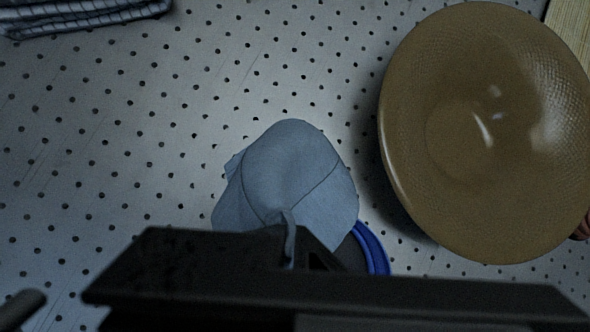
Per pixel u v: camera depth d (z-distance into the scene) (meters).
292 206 0.197
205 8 0.245
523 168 0.247
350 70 0.267
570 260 0.299
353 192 0.226
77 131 0.219
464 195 0.227
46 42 0.219
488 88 0.256
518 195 0.233
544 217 0.220
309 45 0.261
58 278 0.209
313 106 0.265
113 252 0.217
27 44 0.217
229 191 0.146
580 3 0.322
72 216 0.214
